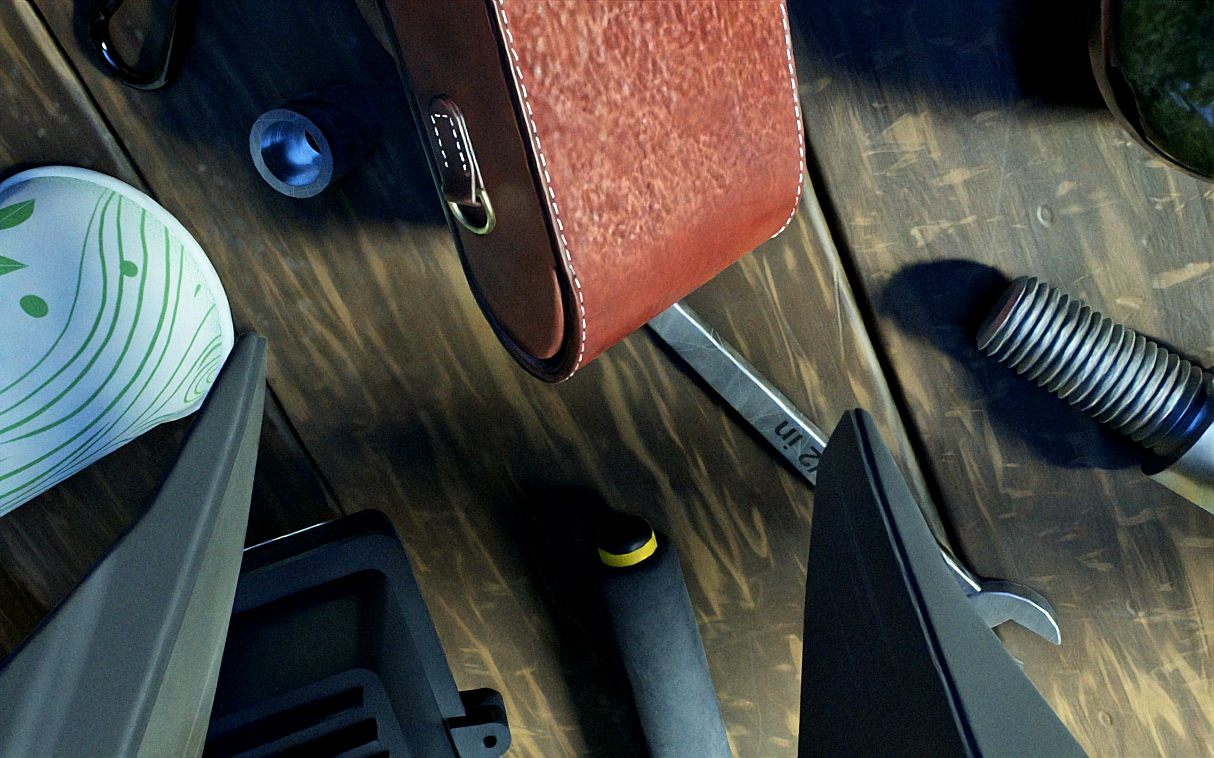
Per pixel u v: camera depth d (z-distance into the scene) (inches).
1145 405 9.97
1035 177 10.26
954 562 12.05
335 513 14.41
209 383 13.61
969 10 9.81
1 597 16.70
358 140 11.16
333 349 13.23
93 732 3.99
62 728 3.98
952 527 12.10
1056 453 11.37
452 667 15.03
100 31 11.93
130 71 12.08
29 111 12.85
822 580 6.09
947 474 11.79
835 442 6.13
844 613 5.82
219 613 5.29
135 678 4.15
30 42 12.45
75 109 12.68
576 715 14.81
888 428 11.76
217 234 12.95
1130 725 12.55
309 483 14.24
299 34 11.59
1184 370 10.00
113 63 12.06
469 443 13.31
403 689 12.07
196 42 11.94
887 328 11.25
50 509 15.64
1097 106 9.88
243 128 12.24
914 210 10.66
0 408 10.77
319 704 11.34
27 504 15.71
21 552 16.17
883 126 10.40
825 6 10.09
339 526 12.80
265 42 11.73
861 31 10.10
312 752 11.36
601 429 12.72
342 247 12.57
